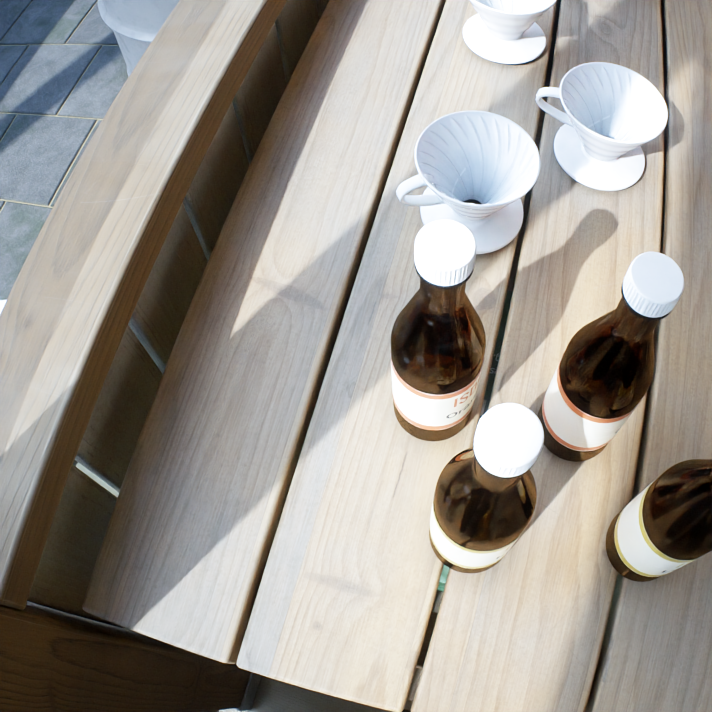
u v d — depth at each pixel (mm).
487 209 562
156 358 708
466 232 376
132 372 645
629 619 501
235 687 1128
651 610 502
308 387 593
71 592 599
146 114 580
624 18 755
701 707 466
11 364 494
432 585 524
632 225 636
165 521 555
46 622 493
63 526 569
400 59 735
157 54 611
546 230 638
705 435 553
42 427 473
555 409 501
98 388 517
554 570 522
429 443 567
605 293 610
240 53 613
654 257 365
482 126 599
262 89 783
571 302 608
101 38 2039
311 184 673
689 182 653
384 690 495
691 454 548
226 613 524
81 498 593
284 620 520
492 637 505
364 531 543
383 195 663
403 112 706
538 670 493
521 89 708
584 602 510
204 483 566
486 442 331
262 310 623
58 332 501
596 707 477
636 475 566
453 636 508
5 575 432
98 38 2041
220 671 1016
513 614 511
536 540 532
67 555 583
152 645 727
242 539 546
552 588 516
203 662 921
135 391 659
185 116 575
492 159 613
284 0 675
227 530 550
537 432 332
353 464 565
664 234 643
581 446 516
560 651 497
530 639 502
